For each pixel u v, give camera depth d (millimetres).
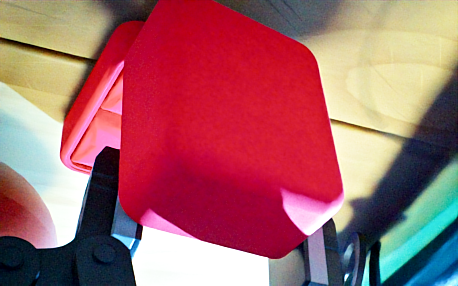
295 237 159
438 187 226
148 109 144
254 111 150
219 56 153
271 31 174
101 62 194
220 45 156
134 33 185
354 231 309
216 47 155
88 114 198
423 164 270
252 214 149
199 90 142
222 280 333
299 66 173
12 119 219
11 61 198
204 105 140
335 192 153
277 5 193
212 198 142
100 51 199
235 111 146
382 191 283
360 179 274
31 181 248
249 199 144
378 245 270
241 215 149
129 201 144
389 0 197
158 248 300
